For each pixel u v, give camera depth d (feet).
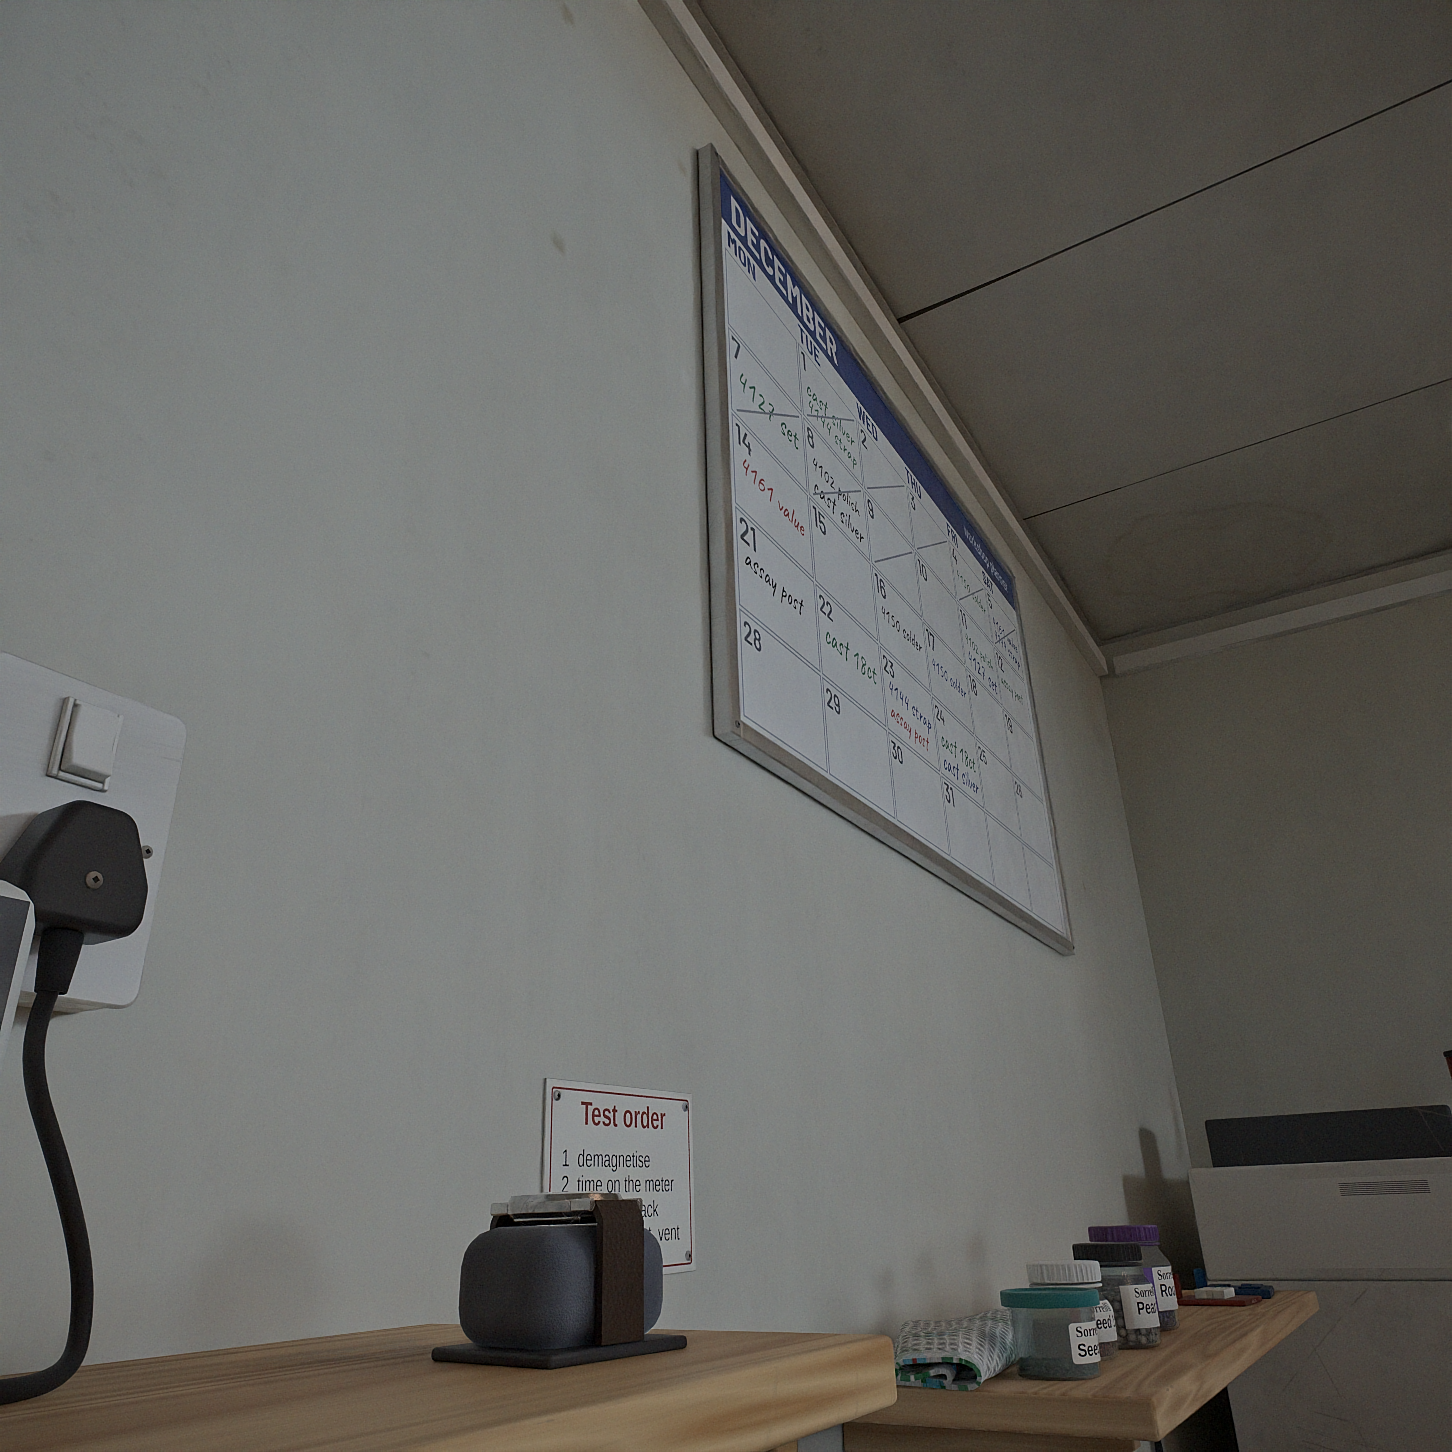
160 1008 1.410
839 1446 2.566
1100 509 6.796
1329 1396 4.649
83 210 1.594
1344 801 7.177
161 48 1.794
